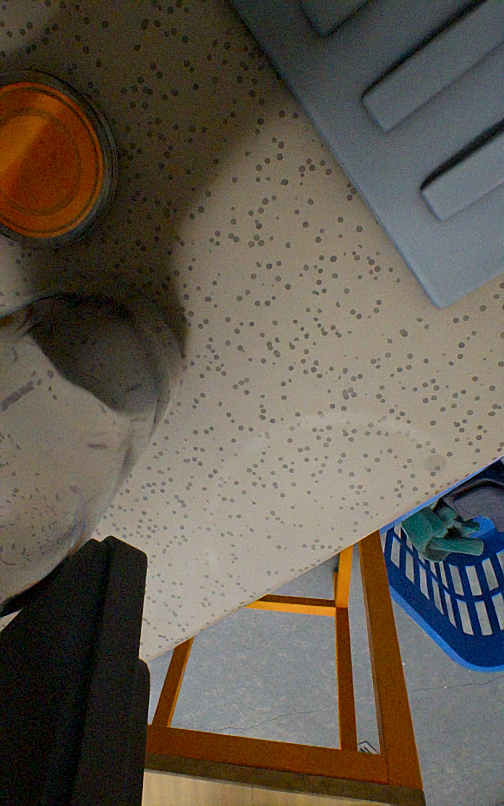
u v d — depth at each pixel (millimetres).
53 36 108
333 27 95
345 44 97
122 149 114
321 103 101
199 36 104
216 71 106
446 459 129
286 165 111
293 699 1416
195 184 115
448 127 99
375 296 118
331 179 110
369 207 108
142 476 144
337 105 101
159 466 142
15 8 107
